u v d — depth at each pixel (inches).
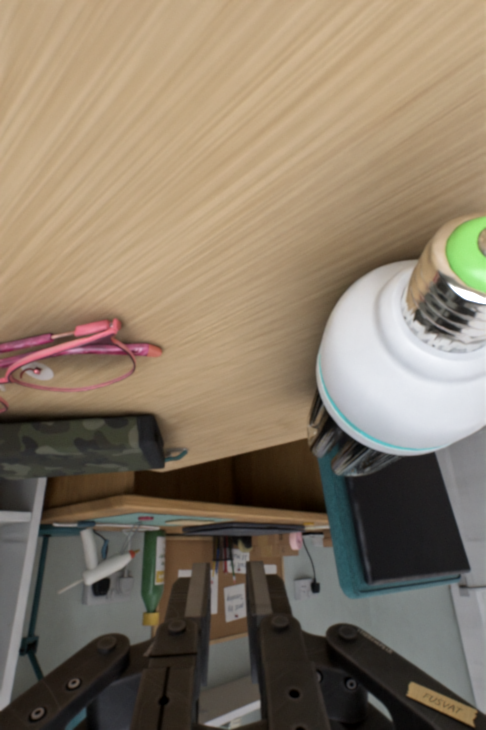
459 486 85.32
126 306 6.22
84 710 30.30
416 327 4.02
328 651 4.42
